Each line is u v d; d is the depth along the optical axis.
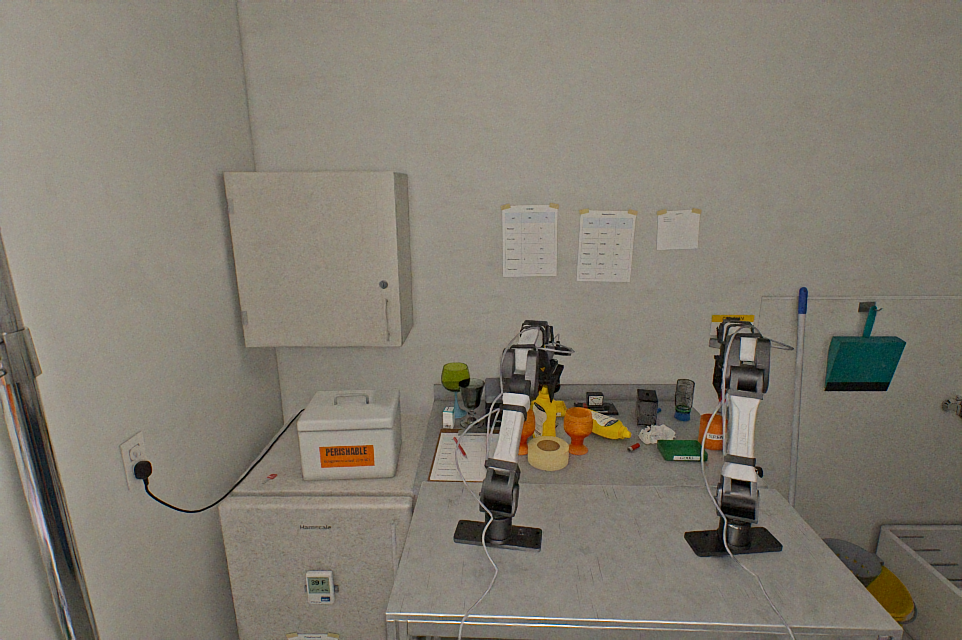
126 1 1.122
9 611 0.844
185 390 1.340
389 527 1.402
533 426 1.525
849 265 1.827
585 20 1.629
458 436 1.651
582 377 1.942
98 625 1.038
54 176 0.934
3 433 0.834
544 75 1.671
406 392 1.961
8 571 0.842
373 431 1.468
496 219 1.791
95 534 1.030
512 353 1.256
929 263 1.824
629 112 1.699
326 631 1.493
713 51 1.651
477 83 1.678
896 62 1.657
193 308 1.377
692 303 1.866
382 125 1.713
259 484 1.479
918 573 1.890
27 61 0.879
